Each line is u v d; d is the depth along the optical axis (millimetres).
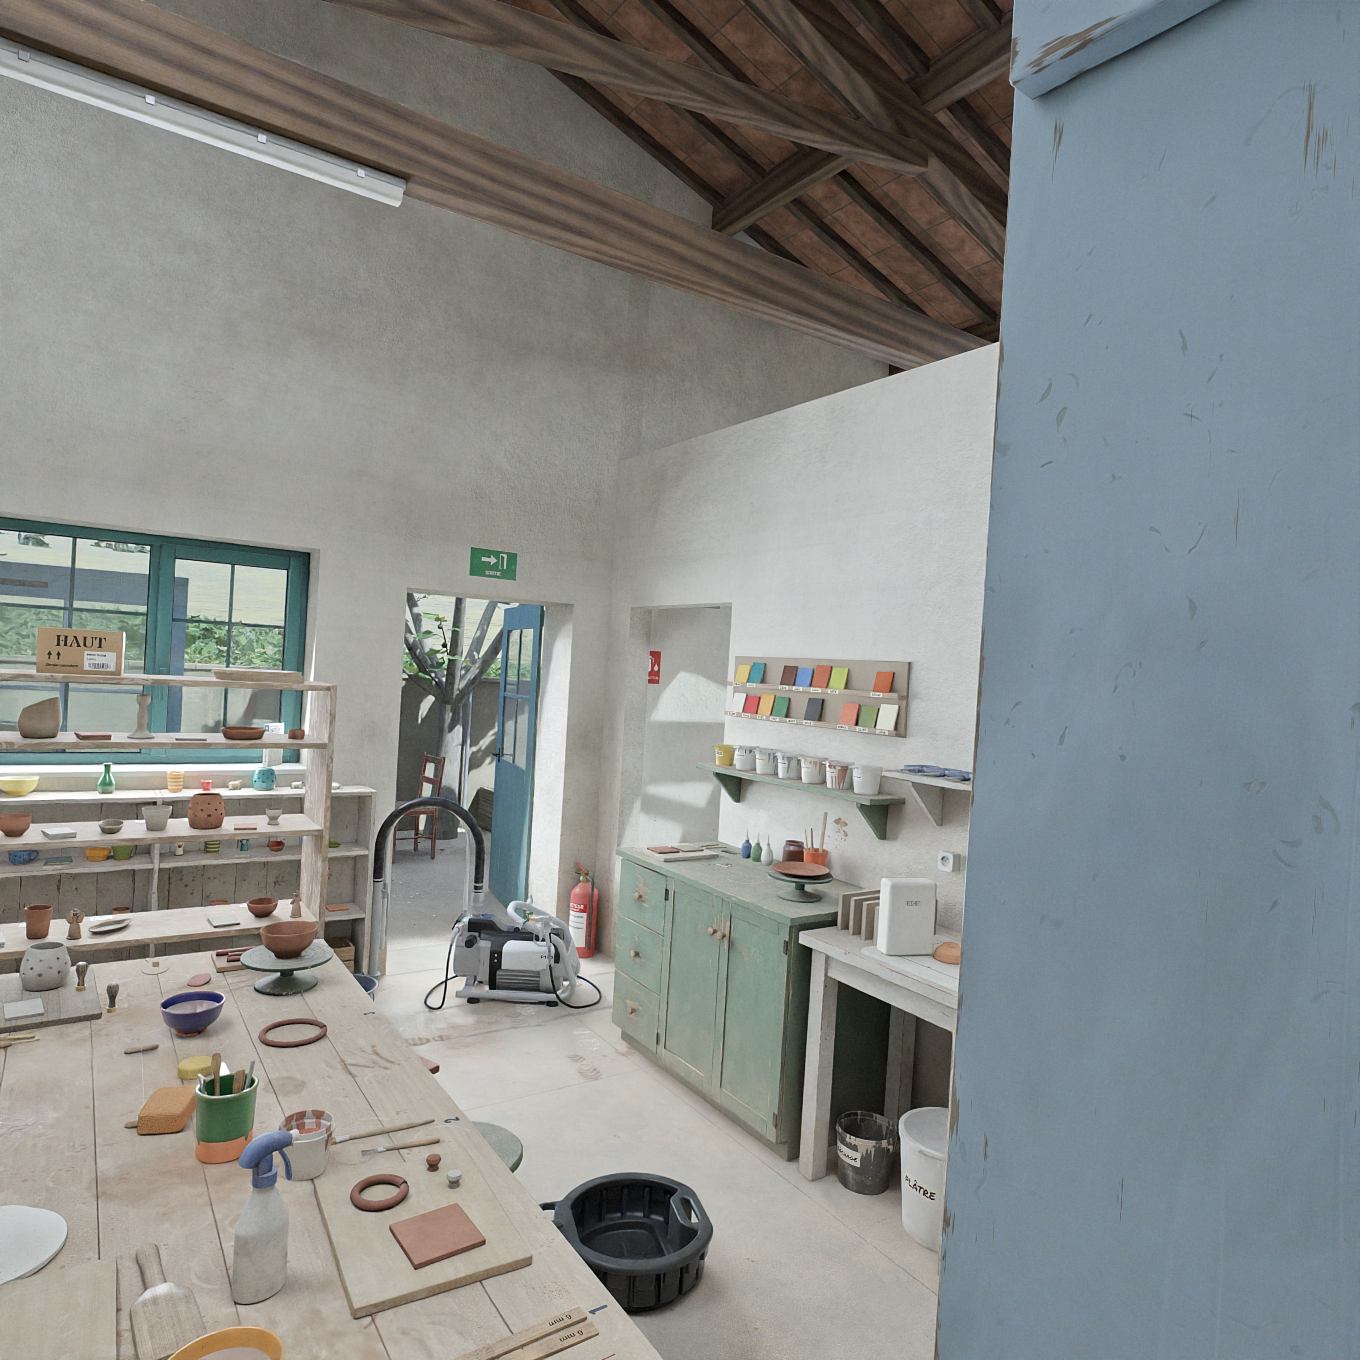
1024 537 340
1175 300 298
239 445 4338
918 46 4290
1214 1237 276
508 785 6338
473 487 5008
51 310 3898
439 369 4871
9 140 3789
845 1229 2844
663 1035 3799
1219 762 281
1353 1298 247
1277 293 273
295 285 4446
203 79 2650
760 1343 2335
